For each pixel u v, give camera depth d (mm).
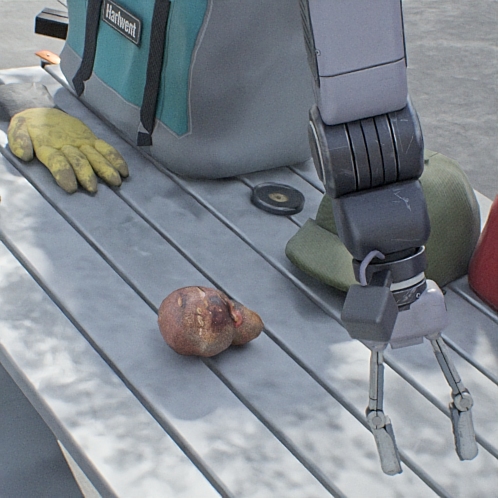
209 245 925
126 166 1002
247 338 791
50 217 919
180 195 995
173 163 1004
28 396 729
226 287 872
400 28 539
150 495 653
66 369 744
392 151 584
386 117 583
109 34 1061
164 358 775
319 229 934
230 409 738
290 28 986
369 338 553
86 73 1101
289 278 909
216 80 958
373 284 582
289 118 1034
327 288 898
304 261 873
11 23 3087
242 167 1024
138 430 703
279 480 685
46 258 862
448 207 904
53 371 740
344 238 604
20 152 985
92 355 763
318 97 578
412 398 786
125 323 804
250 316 791
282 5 967
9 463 816
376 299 543
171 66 975
